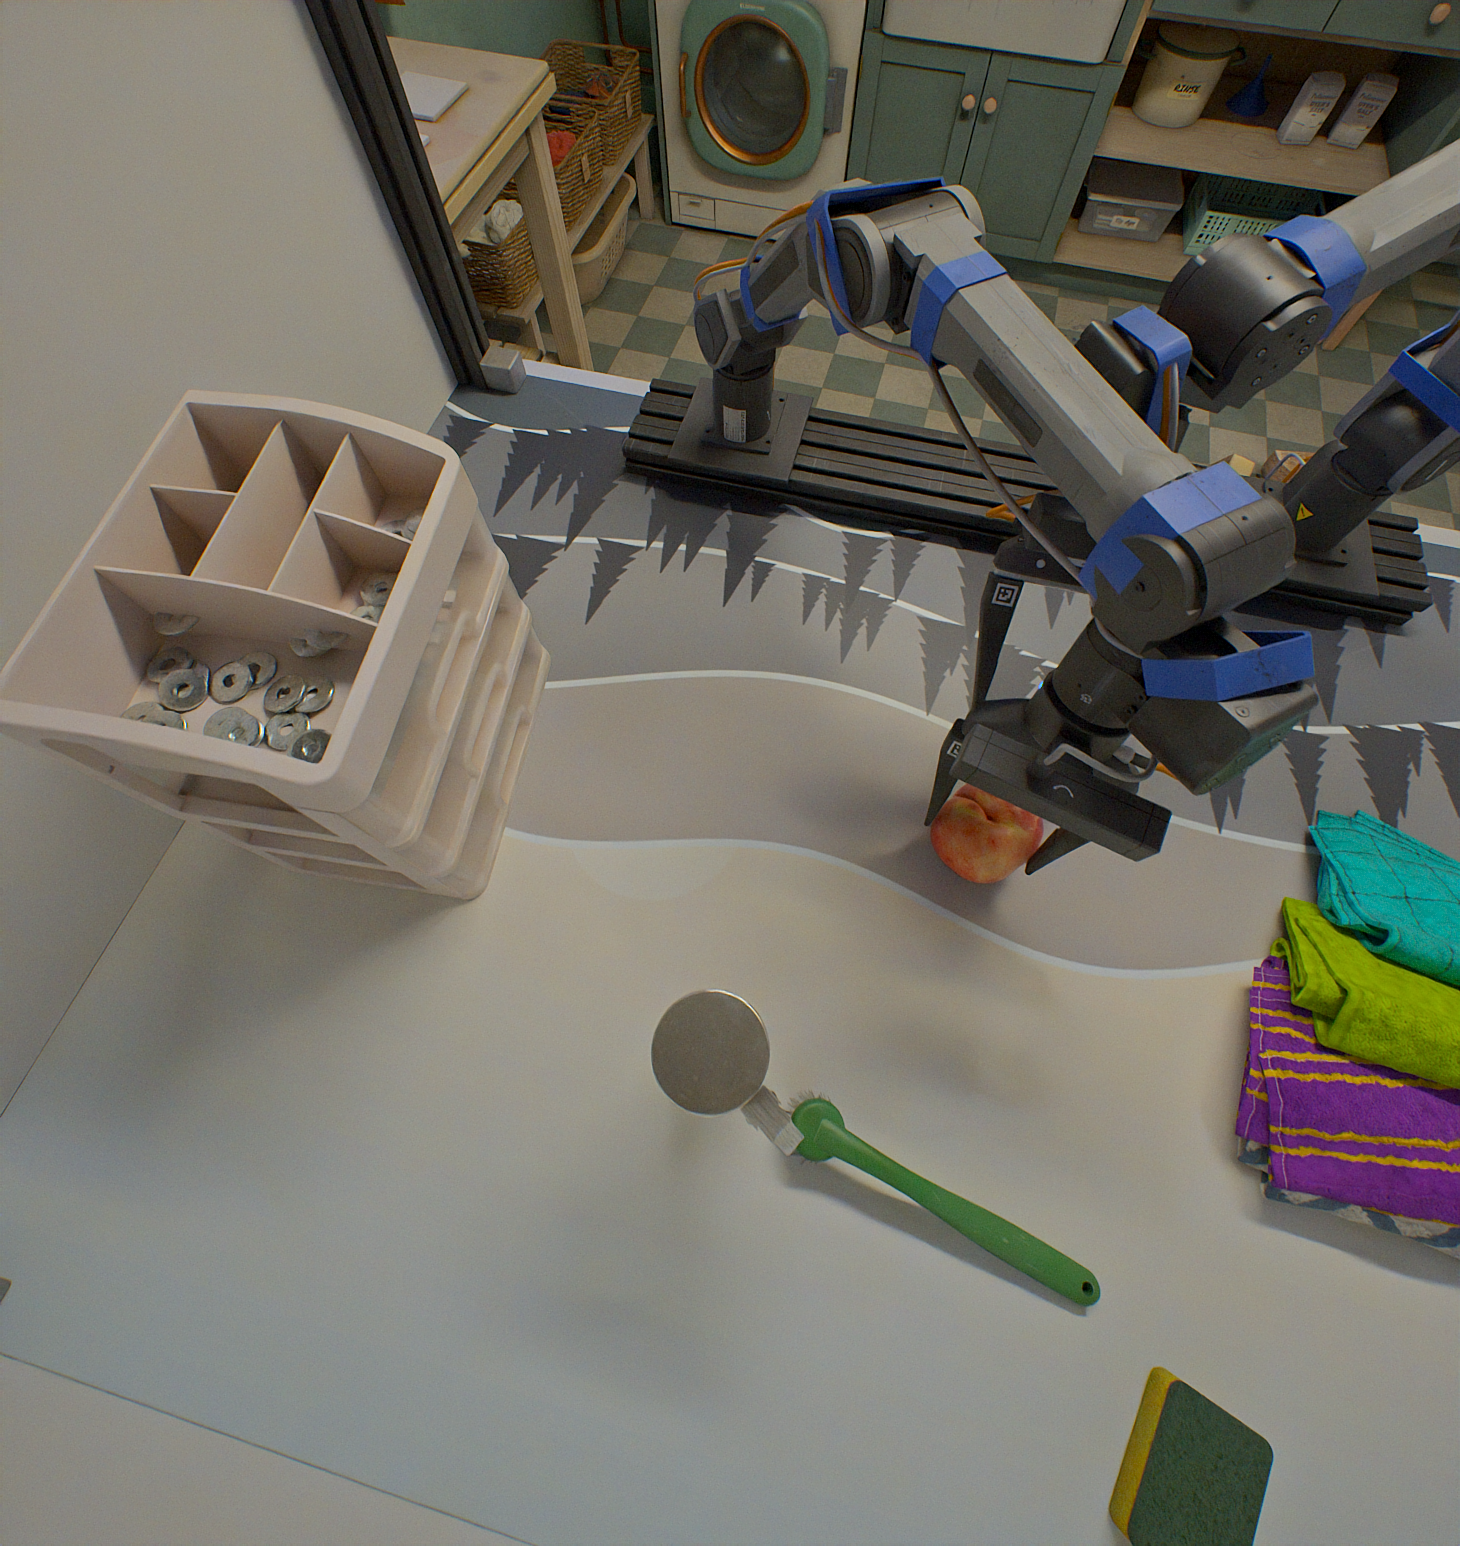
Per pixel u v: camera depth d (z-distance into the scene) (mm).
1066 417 376
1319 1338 504
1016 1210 535
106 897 601
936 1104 565
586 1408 485
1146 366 398
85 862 576
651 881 640
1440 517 2001
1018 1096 568
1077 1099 568
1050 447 386
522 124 1266
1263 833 663
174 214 528
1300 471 751
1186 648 388
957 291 409
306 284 654
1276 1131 521
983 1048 583
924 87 2016
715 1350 499
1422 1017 507
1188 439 2123
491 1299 510
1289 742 704
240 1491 432
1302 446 2114
